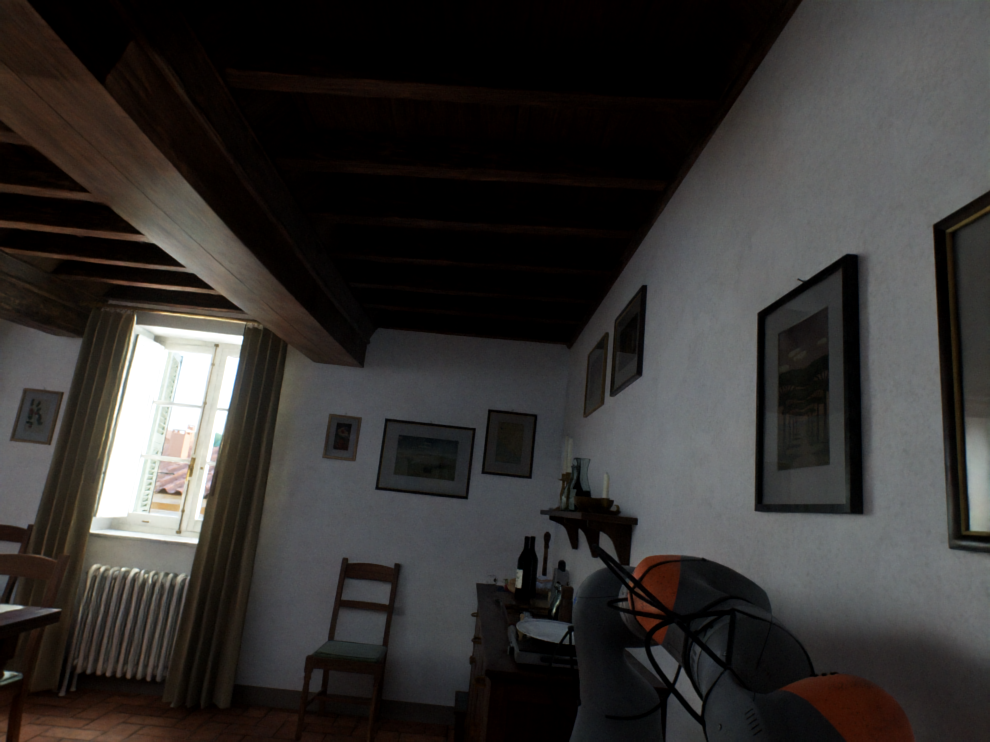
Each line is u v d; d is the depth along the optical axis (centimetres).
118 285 424.4
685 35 162.2
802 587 107.0
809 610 104.1
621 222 251.5
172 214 184.6
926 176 87.1
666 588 88.5
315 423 417.9
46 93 129.2
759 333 130.5
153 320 428.3
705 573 93.3
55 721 326.2
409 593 397.8
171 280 372.5
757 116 149.3
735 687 60.9
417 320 427.5
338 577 398.2
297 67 165.7
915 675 78.8
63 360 420.2
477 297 377.9
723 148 170.4
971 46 81.2
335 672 386.5
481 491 412.9
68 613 366.9
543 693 165.6
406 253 293.1
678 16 156.1
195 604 362.0
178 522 427.2
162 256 332.3
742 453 136.8
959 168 80.9
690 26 159.2
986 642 68.8
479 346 433.4
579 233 254.7
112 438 415.6
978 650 69.8
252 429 395.3
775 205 134.1
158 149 147.3
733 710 58.7
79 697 363.4
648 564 95.4
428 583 399.5
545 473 416.9
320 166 211.6
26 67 121.3
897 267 91.1
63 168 162.2
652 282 230.4
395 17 159.6
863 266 99.6
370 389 424.2
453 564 402.5
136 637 371.7
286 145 206.5
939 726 74.1
